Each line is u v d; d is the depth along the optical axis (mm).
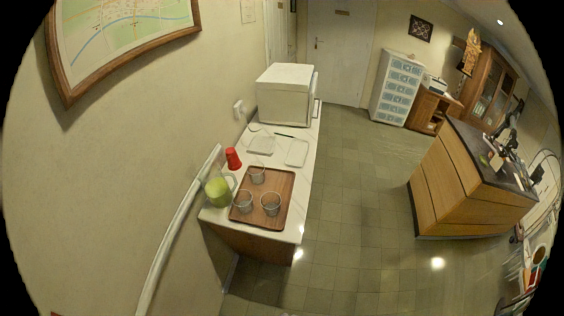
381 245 1294
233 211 715
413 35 1501
